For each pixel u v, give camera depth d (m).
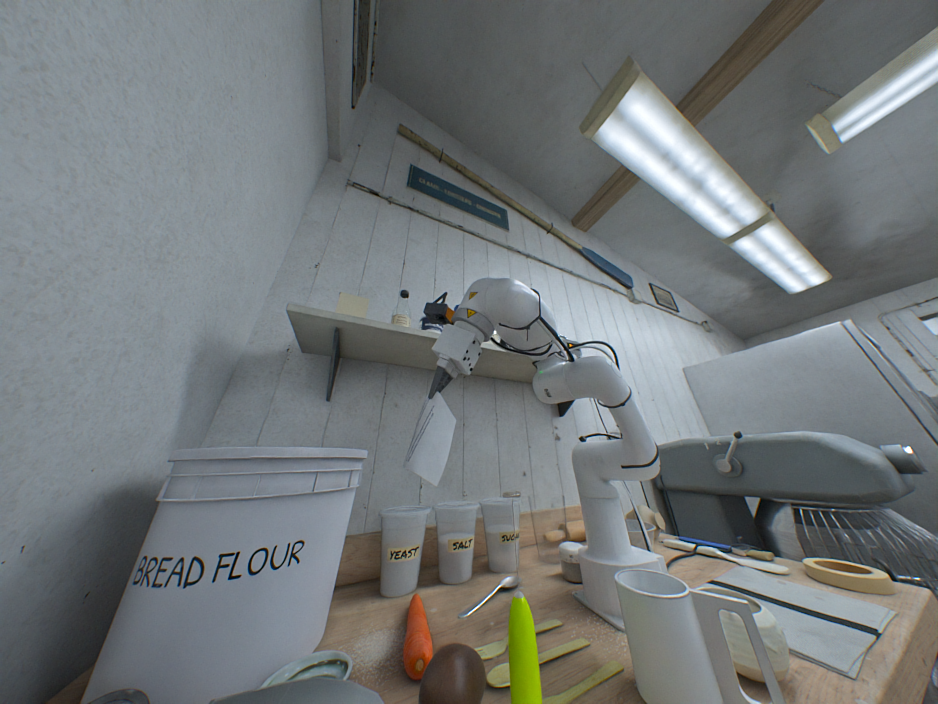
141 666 0.265
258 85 0.518
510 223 1.550
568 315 1.430
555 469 0.966
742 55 1.144
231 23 0.416
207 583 0.297
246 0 0.439
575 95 1.396
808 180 1.521
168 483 0.352
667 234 1.945
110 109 0.273
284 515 0.351
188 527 0.313
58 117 0.234
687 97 1.309
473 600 0.481
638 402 1.394
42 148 0.228
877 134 1.314
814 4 1.020
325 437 0.675
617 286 1.876
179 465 0.352
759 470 0.863
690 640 0.265
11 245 0.220
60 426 0.284
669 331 1.974
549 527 0.832
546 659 0.325
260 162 0.579
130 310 0.339
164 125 0.336
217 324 0.537
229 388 0.626
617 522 0.474
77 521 0.324
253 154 0.547
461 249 1.241
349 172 1.110
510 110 1.500
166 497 0.337
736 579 0.522
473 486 0.800
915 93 0.975
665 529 1.099
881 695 0.274
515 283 0.379
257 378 0.660
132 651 0.270
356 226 1.007
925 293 1.879
